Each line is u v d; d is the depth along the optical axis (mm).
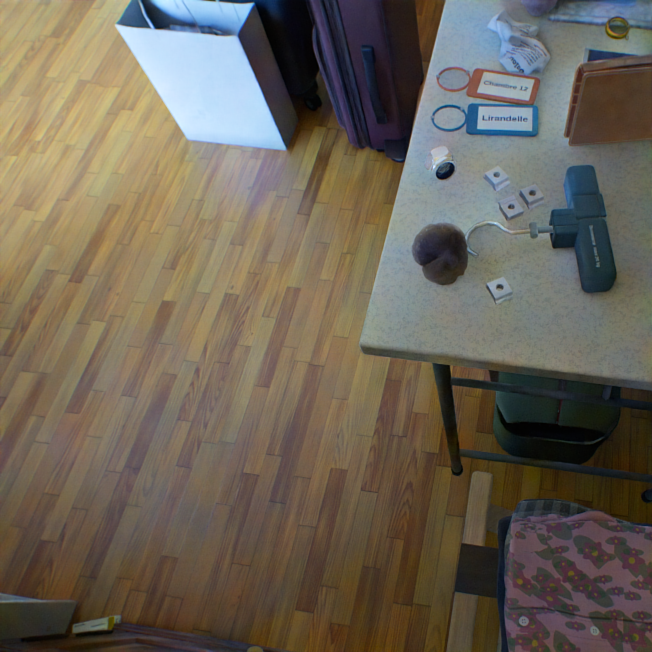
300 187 1486
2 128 1603
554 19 641
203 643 943
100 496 1152
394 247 515
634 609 504
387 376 1250
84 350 1295
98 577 1086
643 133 554
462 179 547
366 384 1243
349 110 1341
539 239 515
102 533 1121
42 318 1334
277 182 1495
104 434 1208
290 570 1083
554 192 538
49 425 1220
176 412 1226
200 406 1230
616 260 503
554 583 507
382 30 1144
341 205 1457
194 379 1258
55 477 1171
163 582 1079
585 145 562
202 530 1119
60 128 1598
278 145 1531
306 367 1264
